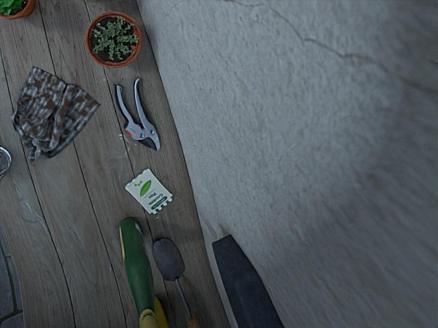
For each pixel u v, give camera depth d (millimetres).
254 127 209
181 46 373
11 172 498
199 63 318
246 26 198
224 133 279
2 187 487
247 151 228
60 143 515
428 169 81
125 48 455
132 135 506
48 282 420
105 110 536
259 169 203
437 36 67
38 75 556
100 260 435
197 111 364
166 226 458
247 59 208
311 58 128
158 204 472
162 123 527
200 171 412
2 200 478
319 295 153
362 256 114
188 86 383
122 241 394
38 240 450
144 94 545
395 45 77
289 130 153
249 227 230
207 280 416
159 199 475
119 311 403
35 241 450
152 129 507
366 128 93
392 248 100
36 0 605
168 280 411
